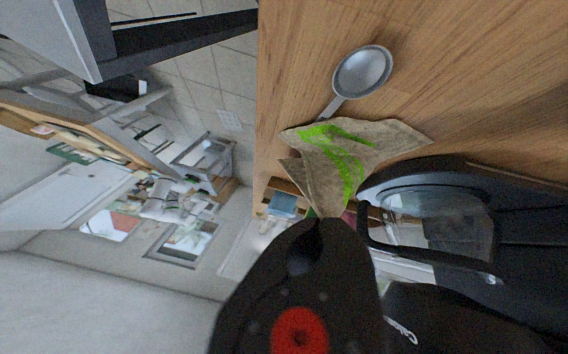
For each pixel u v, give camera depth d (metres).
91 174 2.223
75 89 1.501
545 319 0.152
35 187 1.755
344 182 0.170
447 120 0.148
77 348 1.043
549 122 0.128
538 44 0.091
